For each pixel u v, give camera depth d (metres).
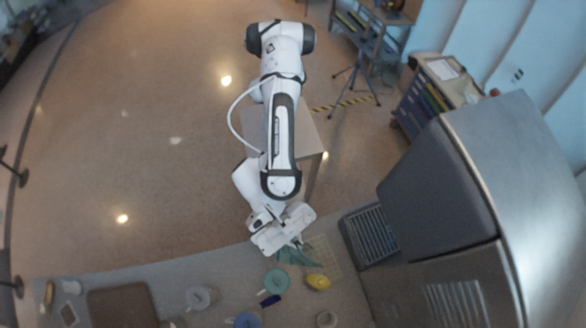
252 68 2.863
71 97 2.809
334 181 2.122
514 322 0.173
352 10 3.282
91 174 2.156
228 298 0.883
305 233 1.027
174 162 2.230
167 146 2.322
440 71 1.627
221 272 0.940
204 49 3.106
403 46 2.457
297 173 0.562
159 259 1.766
